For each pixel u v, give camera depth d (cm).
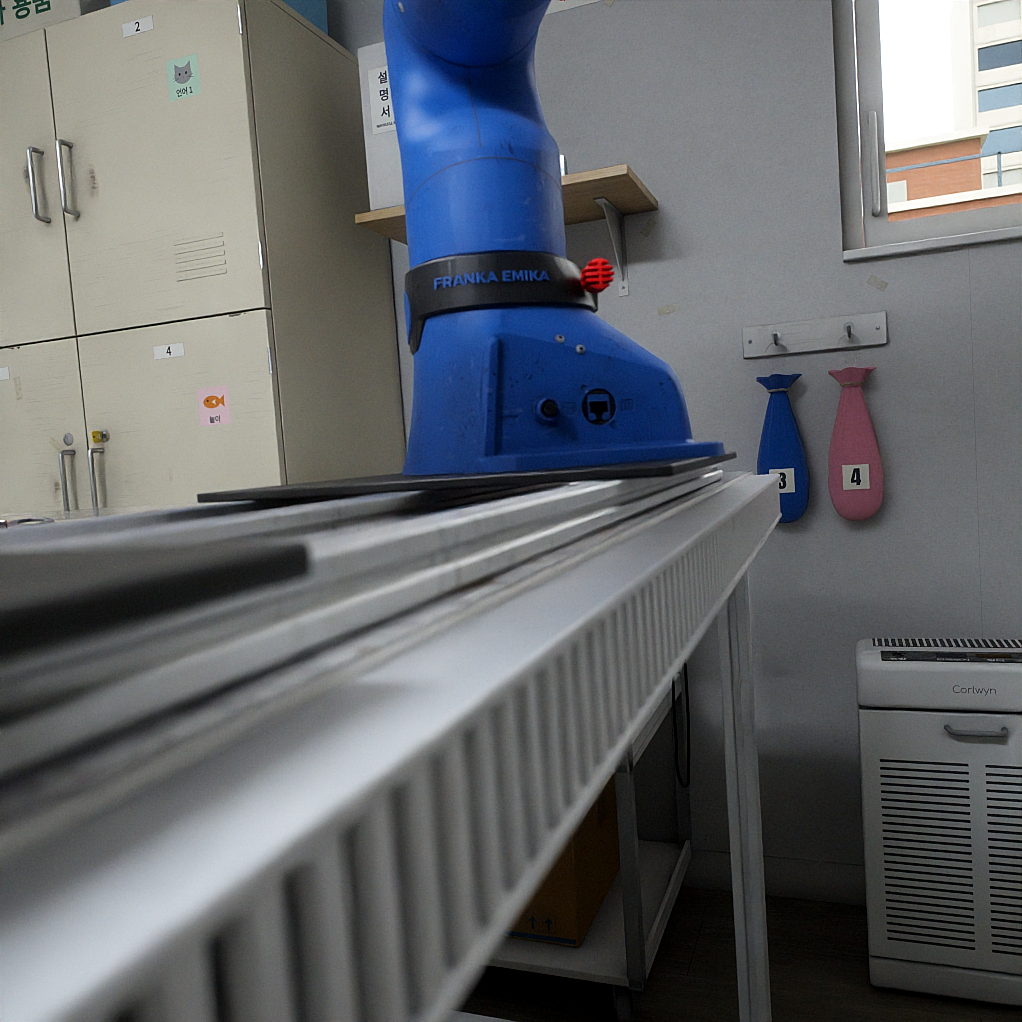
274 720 14.6
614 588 25.2
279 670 16.6
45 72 166.2
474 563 25.8
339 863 10.8
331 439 171.3
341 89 180.3
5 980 7.3
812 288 167.3
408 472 59.4
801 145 165.7
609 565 30.1
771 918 170.9
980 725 136.3
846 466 161.4
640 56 174.8
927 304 160.6
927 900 141.3
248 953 9.2
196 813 10.7
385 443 191.3
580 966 141.7
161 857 9.5
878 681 141.0
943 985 141.6
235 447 158.3
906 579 165.9
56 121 166.3
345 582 19.7
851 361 166.0
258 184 153.2
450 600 23.3
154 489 165.8
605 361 57.1
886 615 167.7
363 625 19.7
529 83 63.2
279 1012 9.6
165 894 8.6
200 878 8.9
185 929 8.2
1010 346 156.5
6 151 171.4
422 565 23.4
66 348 170.4
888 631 167.8
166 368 162.3
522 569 28.4
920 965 142.7
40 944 7.9
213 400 159.1
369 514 42.9
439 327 57.5
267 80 156.7
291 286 160.9
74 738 12.3
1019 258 154.8
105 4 182.0
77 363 169.7
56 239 168.9
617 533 37.8
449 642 19.4
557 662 19.6
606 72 177.4
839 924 167.2
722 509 50.1
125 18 158.6
